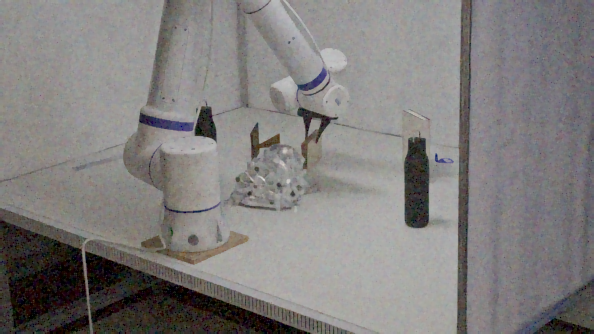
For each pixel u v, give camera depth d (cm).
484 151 218.6
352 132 399.7
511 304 240.3
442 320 249.1
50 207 332.5
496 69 215.8
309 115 348.2
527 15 221.3
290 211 321.5
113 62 385.9
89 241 307.9
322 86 310.5
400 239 297.3
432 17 369.1
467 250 221.6
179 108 298.6
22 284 461.5
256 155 372.7
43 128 367.2
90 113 381.8
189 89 299.3
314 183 339.5
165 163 286.4
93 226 315.4
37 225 324.0
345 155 372.8
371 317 251.8
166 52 295.7
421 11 371.9
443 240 295.6
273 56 425.2
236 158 373.9
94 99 382.2
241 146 387.5
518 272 239.5
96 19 376.6
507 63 219.5
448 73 370.8
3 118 354.8
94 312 432.3
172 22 294.3
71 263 481.5
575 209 257.0
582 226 260.6
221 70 428.4
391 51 385.4
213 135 341.4
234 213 321.5
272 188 321.7
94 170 366.6
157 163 292.0
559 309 264.1
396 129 393.6
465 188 217.6
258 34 426.7
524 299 244.6
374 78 393.1
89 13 373.7
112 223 317.2
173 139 293.9
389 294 263.5
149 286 411.6
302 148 352.3
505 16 215.4
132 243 301.5
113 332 414.7
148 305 436.7
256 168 321.2
